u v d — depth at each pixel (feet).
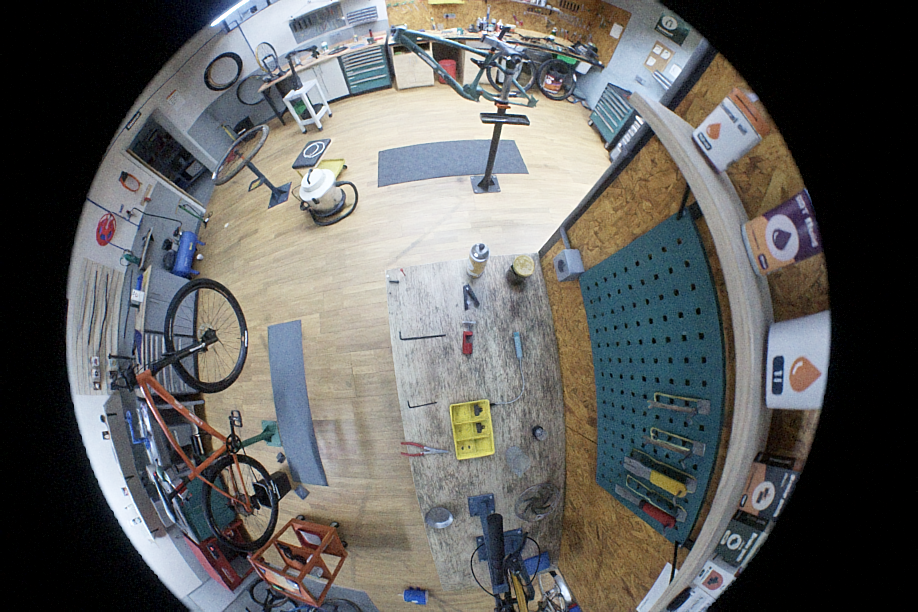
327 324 5.589
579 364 2.097
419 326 2.602
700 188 0.303
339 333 5.559
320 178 4.641
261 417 5.242
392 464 5.139
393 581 4.481
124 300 2.133
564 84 7.280
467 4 2.948
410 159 6.229
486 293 2.647
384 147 6.348
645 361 1.123
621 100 4.043
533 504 2.301
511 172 6.152
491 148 4.510
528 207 5.996
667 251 0.834
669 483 0.680
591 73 5.349
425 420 2.471
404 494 5.023
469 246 5.829
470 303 2.633
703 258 0.597
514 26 3.999
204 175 6.817
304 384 5.374
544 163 6.251
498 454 2.413
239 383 5.361
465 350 2.498
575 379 2.194
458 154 6.247
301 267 5.800
